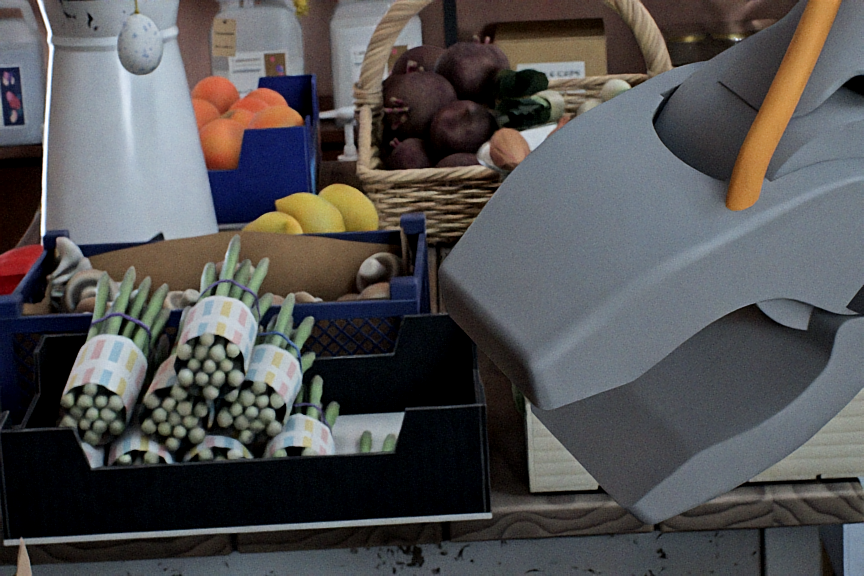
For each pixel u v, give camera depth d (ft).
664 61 10.629
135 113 9.619
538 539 7.051
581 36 16.474
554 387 2.227
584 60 16.467
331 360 7.731
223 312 6.965
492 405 7.857
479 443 6.789
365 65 10.637
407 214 8.710
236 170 10.414
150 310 7.369
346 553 7.060
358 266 8.718
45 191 9.841
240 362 6.916
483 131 10.300
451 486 6.817
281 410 7.075
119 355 7.083
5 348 7.862
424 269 8.427
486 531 6.939
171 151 9.704
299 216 9.036
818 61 2.280
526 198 2.338
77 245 8.771
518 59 16.487
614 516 6.930
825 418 2.348
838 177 2.227
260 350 7.163
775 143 2.224
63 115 9.677
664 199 2.255
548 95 11.079
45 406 7.600
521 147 8.840
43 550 6.940
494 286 2.295
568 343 2.208
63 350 7.710
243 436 6.998
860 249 2.267
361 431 7.611
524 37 16.561
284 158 10.406
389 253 8.654
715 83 2.351
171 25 9.730
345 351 7.901
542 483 6.985
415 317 7.703
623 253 2.224
